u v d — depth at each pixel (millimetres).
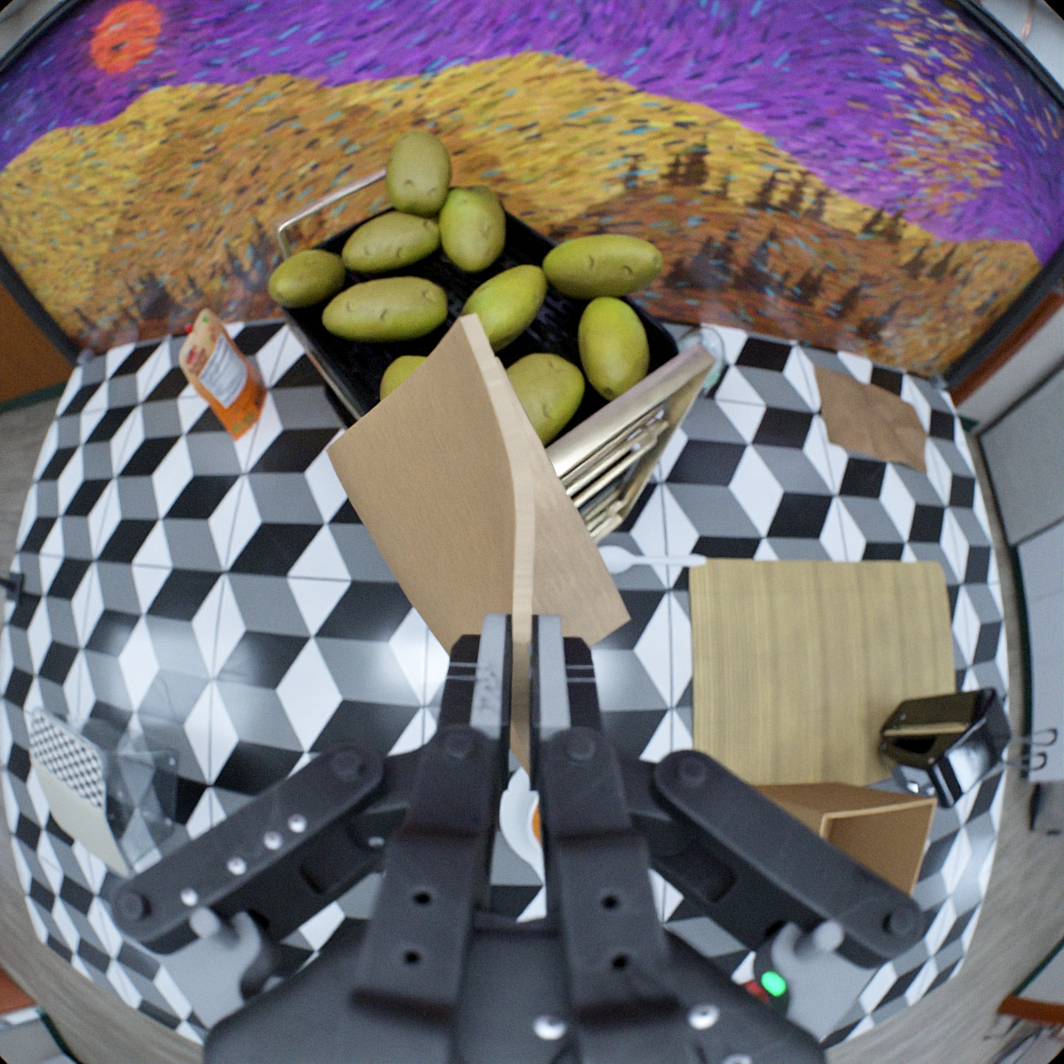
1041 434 1190
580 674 104
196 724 521
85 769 328
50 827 417
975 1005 636
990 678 570
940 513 666
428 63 342
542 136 447
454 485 148
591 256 333
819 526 645
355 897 465
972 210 371
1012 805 1093
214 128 360
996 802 490
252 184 465
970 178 322
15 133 164
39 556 573
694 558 610
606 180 506
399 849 56
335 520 619
